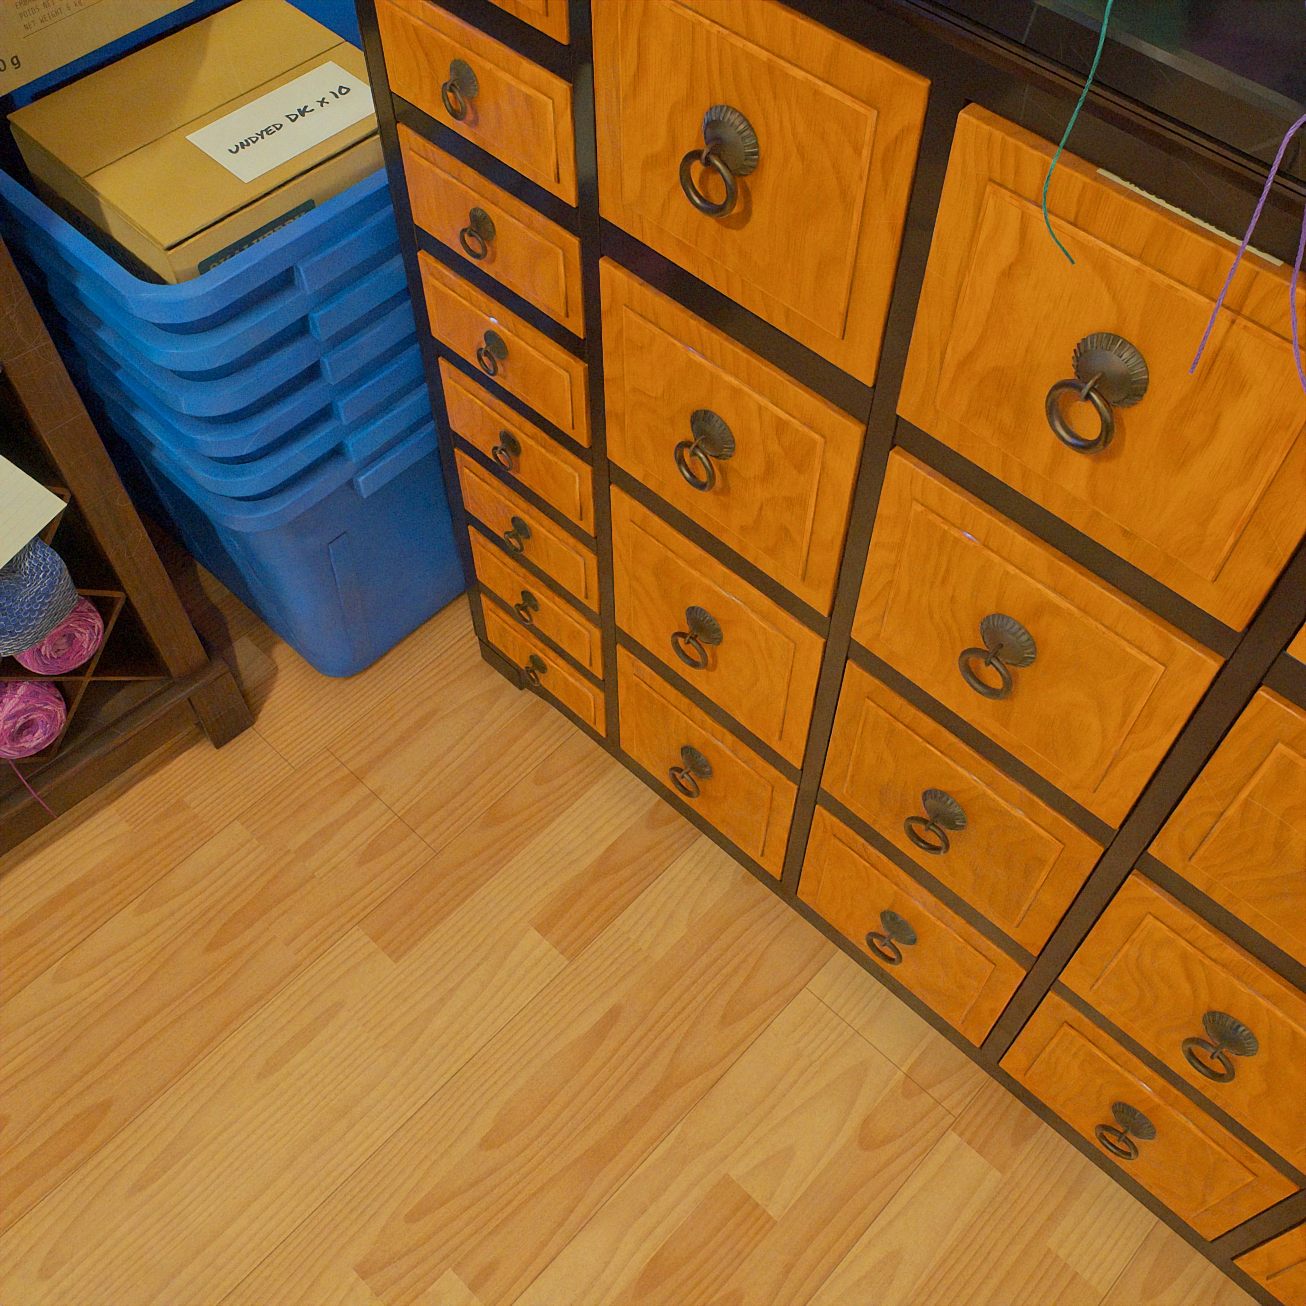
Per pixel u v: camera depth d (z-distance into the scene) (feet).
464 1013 4.510
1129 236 1.973
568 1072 4.403
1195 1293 4.045
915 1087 4.380
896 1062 4.424
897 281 2.401
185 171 3.631
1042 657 2.731
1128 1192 4.117
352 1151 4.264
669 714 4.278
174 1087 4.372
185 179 3.613
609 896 4.743
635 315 3.018
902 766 3.430
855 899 4.146
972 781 3.238
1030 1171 4.237
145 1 3.896
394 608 5.076
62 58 3.813
